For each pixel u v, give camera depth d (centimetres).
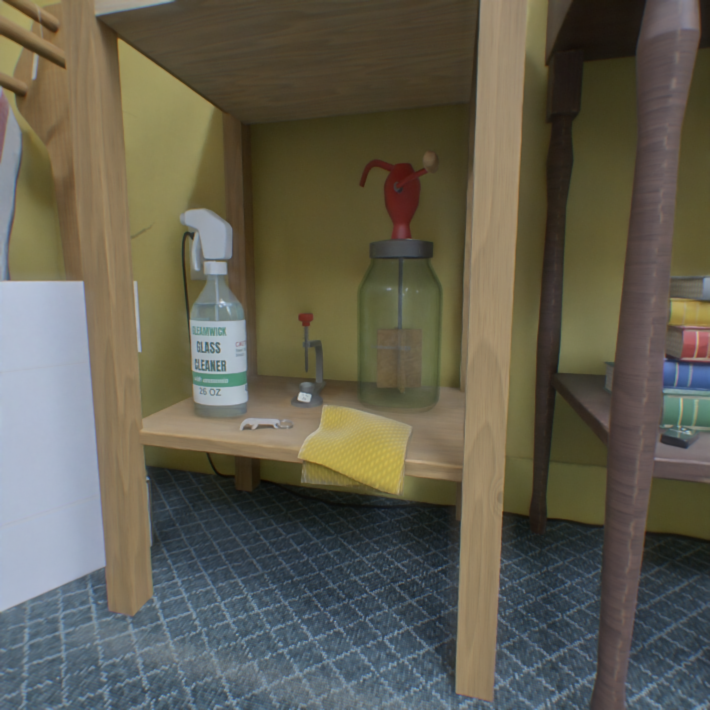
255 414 69.8
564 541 80.4
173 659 55.4
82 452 69.0
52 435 65.8
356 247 92.1
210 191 99.2
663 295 37.8
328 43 58.6
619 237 79.4
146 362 109.6
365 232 91.2
